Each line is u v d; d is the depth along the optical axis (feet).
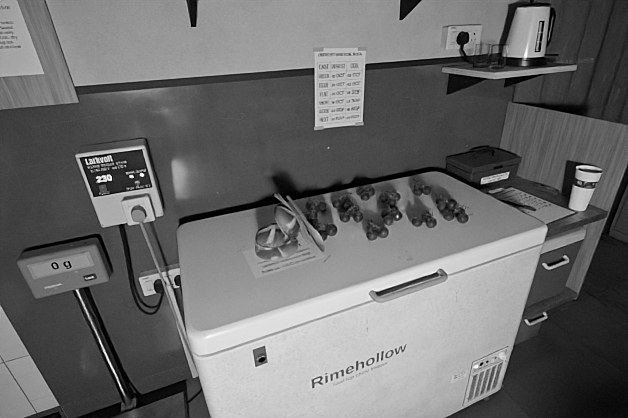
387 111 4.925
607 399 4.982
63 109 3.477
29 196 3.666
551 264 4.818
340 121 4.701
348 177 5.122
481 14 4.878
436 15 4.621
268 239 3.305
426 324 3.592
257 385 2.990
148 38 3.511
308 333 2.973
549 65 4.670
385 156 5.226
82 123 3.586
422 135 5.335
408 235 3.694
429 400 4.269
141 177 3.708
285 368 3.039
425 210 4.174
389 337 3.438
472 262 3.467
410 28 4.554
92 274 3.897
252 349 2.799
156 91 3.726
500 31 5.116
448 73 5.062
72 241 4.010
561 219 4.515
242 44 3.864
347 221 3.921
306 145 4.655
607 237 8.472
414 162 5.489
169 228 4.390
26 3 3.040
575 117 4.816
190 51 3.698
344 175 5.081
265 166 4.551
